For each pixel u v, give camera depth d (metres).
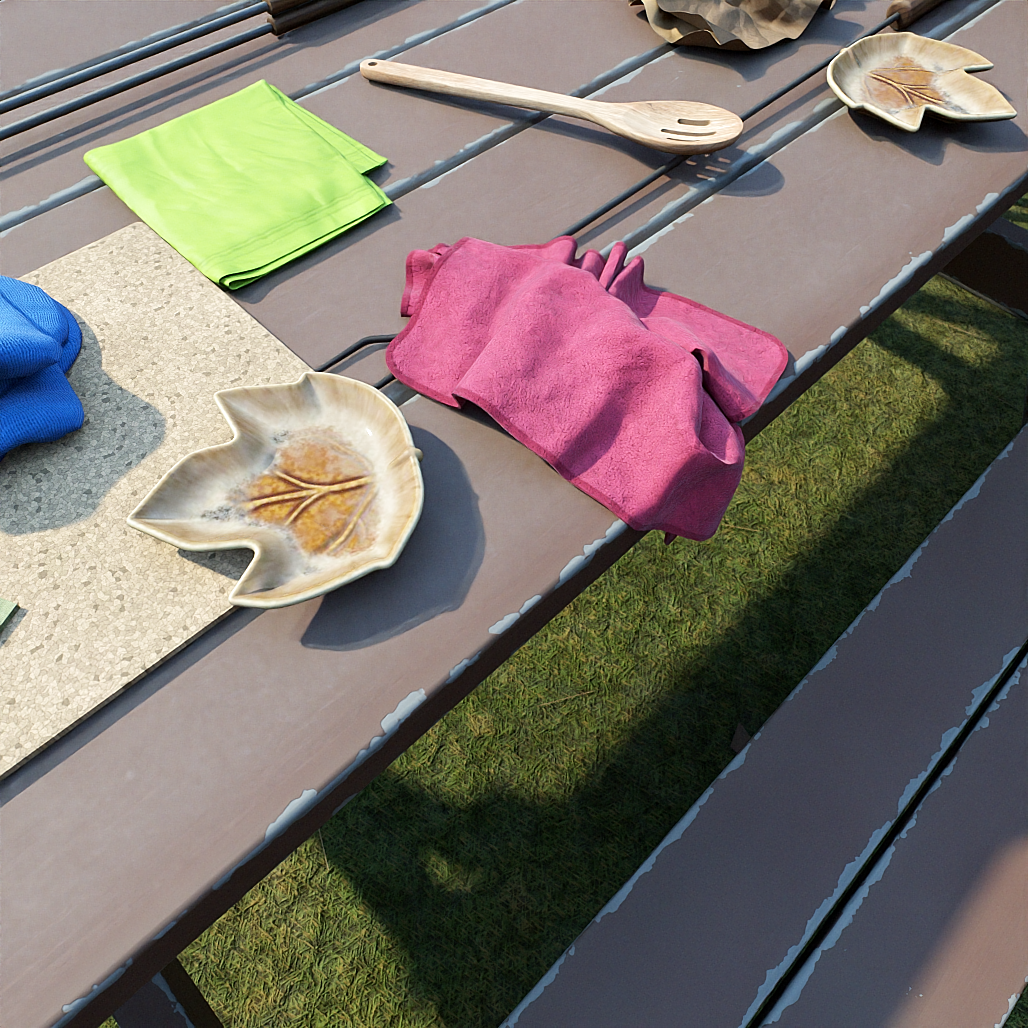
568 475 0.427
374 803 1.060
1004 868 0.618
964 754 0.666
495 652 0.391
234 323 0.481
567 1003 0.562
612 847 1.037
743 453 0.457
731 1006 0.563
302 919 0.983
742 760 0.658
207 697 0.362
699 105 0.584
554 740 1.111
